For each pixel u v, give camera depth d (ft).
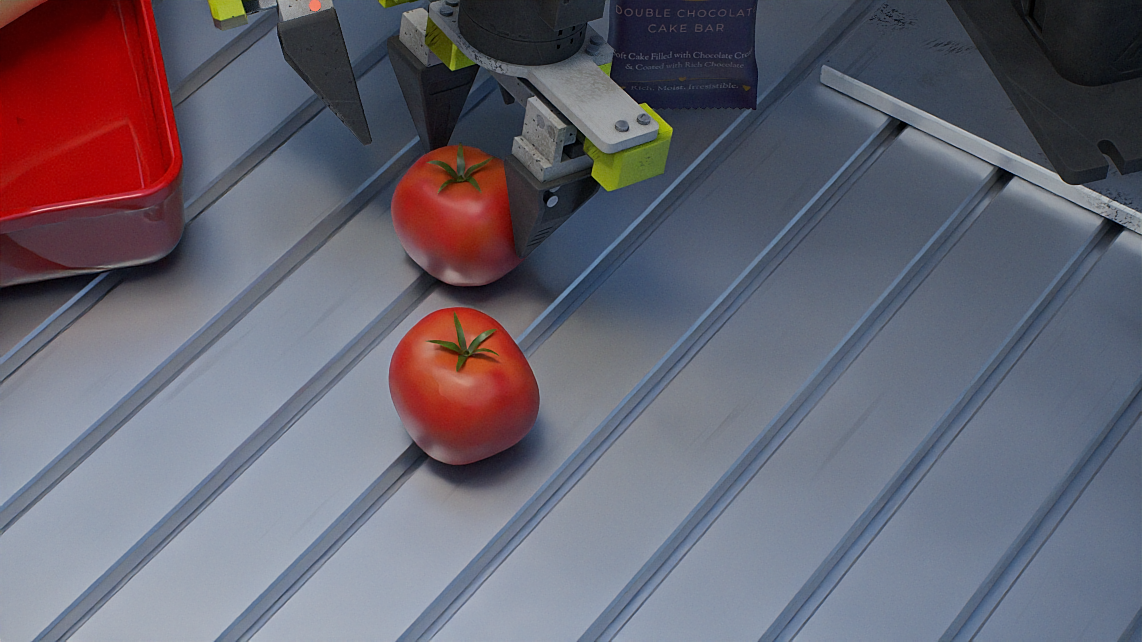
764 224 3.756
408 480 3.411
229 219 3.745
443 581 3.297
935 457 3.505
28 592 3.274
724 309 3.681
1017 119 3.864
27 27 3.989
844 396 3.527
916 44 3.980
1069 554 3.343
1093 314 3.641
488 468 3.428
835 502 3.397
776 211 3.775
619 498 3.396
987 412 3.511
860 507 3.392
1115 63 3.851
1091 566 3.330
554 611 3.267
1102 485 3.424
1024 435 3.483
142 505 3.375
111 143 3.810
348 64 3.577
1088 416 3.509
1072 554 3.343
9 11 3.783
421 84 3.569
